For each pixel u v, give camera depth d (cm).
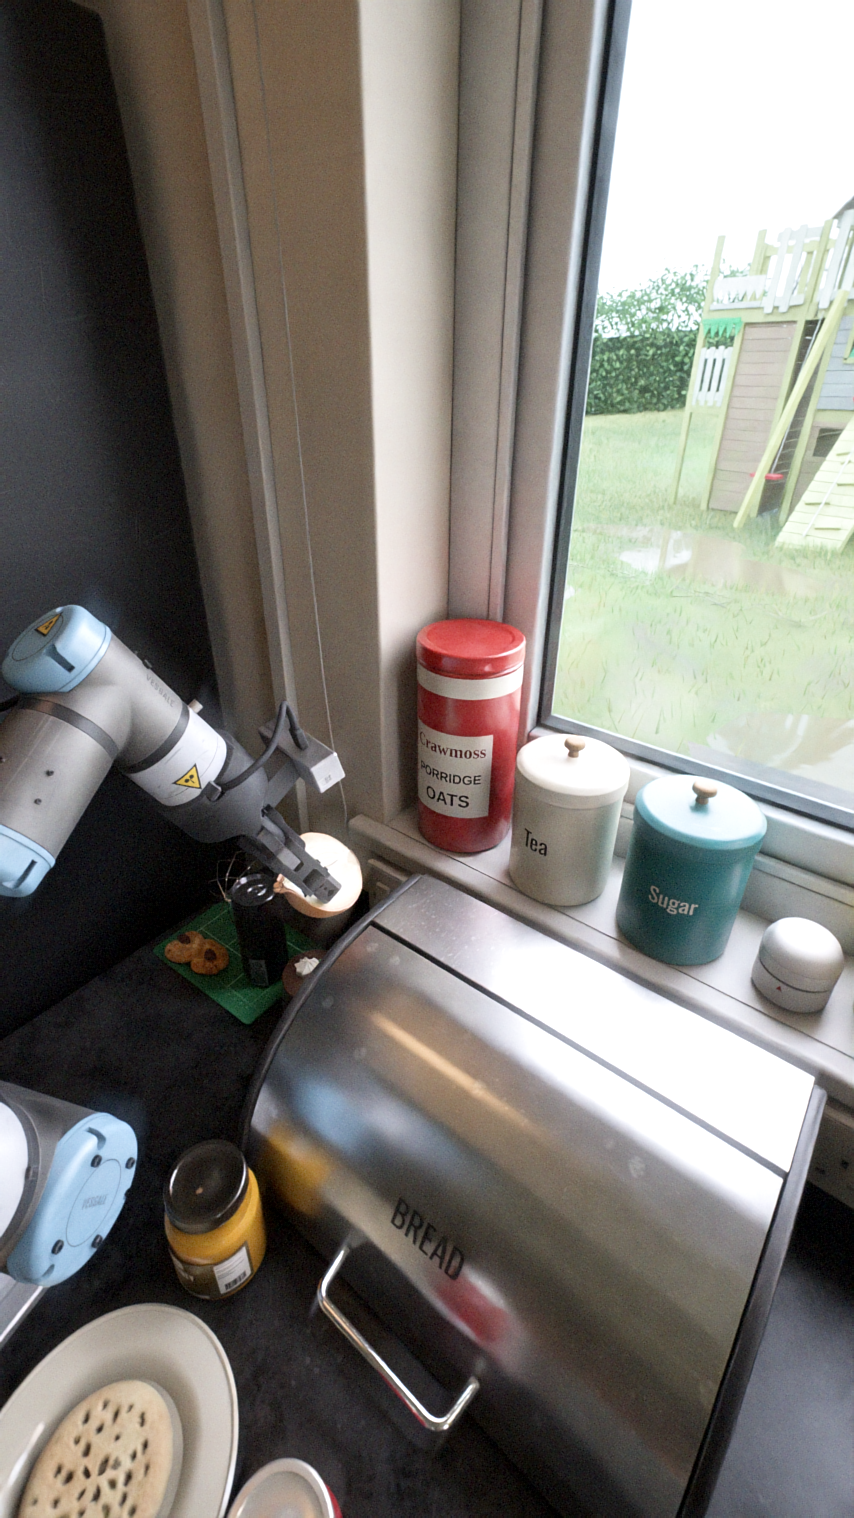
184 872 91.3
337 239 54.3
